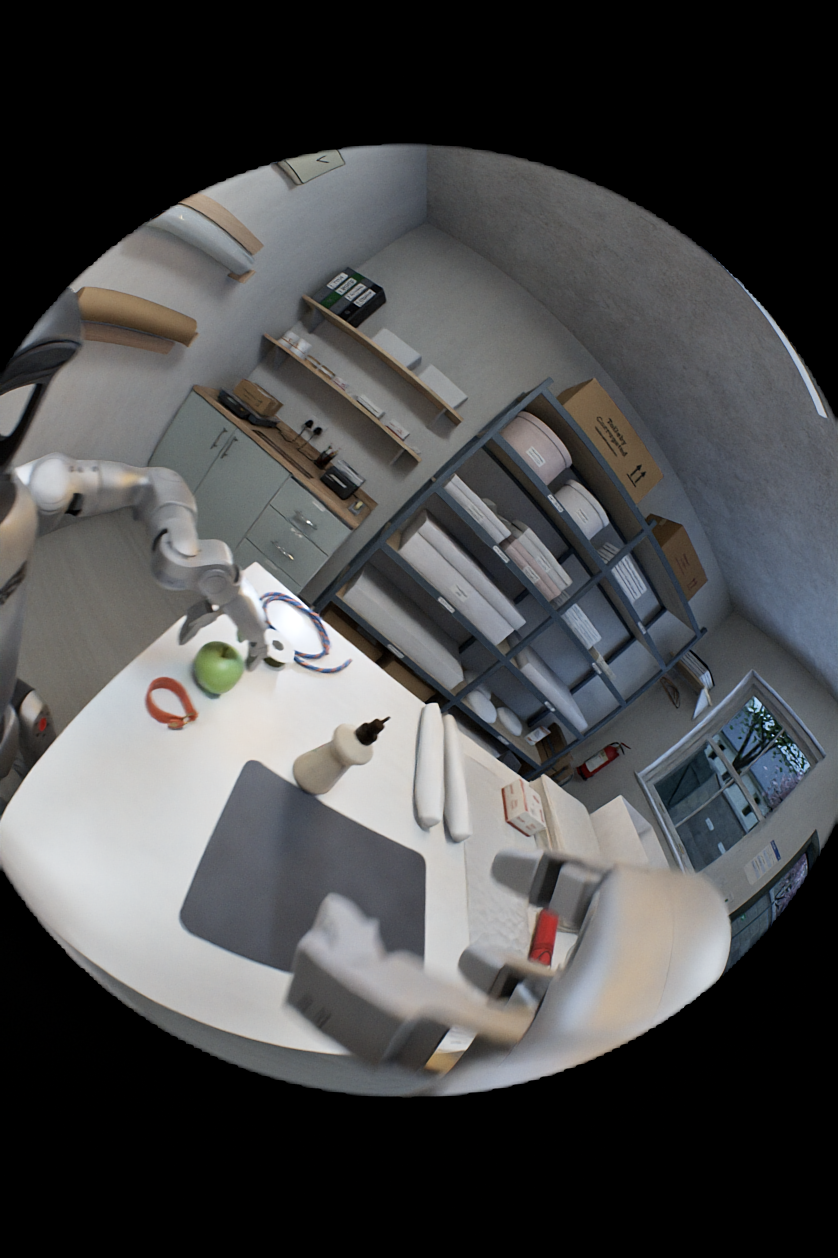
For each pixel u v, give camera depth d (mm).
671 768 2279
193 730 433
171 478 374
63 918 104
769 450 898
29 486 181
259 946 264
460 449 2065
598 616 2549
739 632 2281
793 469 785
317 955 52
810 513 809
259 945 265
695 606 2464
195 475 1699
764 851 994
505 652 2170
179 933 213
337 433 2091
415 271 1562
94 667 1065
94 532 1418
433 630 2413
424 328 1767
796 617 1377
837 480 447
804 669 1447
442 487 1710
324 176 492
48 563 1061
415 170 632
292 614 832
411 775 739
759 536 1443
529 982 82
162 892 239
